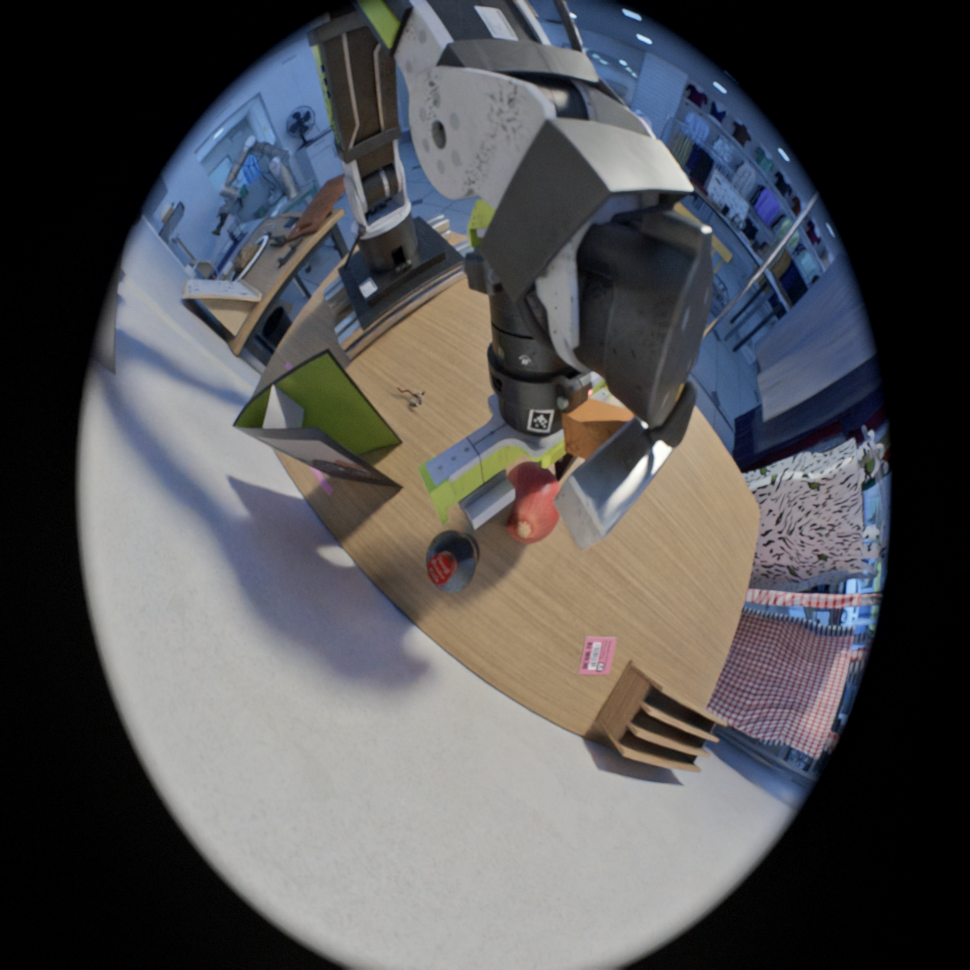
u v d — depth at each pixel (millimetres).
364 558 286
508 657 267
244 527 139
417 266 285
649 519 289
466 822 78
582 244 56
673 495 294
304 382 149
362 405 207
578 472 89
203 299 250
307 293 1330
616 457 92
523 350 114
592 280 60
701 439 307
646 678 210
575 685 258
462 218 1517
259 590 114
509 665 265
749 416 870
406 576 283
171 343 105
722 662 243
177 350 121
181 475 82
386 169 157
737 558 273
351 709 108
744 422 915
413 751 112
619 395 73
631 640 265
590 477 89
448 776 108
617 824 94
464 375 321
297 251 490
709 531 283
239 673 59
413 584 281
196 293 208
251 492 181
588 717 249
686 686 244
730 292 1546
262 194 1842
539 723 237
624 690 233
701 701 234
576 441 126
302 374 141
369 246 240
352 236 1546
